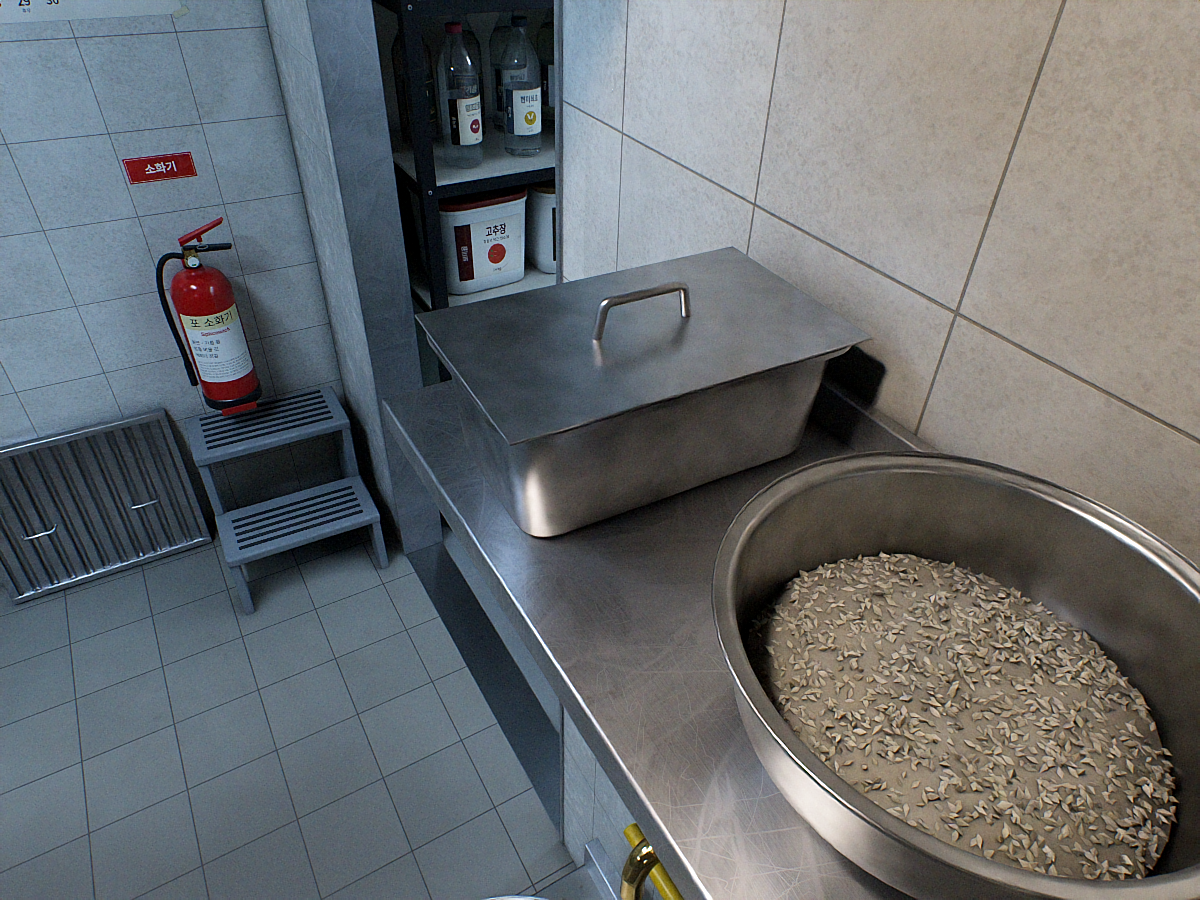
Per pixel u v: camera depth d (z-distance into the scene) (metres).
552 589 0.493
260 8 1.938
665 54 0.686
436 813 1.893
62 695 2.112
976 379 0.513
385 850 1.824
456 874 1.788
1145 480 0.441
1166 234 0.397
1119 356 0.433
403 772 1.969
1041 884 0.275
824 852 0.373
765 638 0.421
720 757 0.409
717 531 0.537
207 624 2.303
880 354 0.577
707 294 0.582
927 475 0.452
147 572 2.449
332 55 1.667
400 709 2.105
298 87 1.890
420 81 1.800
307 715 2.084
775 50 0.578
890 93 0.506
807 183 0.589
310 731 2.049
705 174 0.687
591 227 0.885
